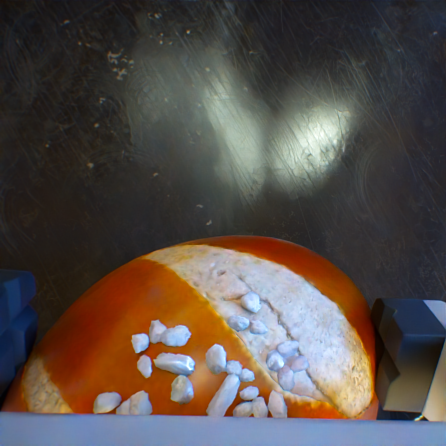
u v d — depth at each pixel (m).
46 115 0.152
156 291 0.084
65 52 0.155
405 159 0.173
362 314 0.097
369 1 0.175
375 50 0.174
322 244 0.165
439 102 0.177
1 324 0.075
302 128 0.167
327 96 0.169
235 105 0.163
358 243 0.167
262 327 0.080
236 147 0.162
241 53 0.165
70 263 0.150
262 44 0.167
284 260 0.094
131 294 0.084
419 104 0.175
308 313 0.087
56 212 0.151
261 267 0.090
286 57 0.168
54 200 0.151
